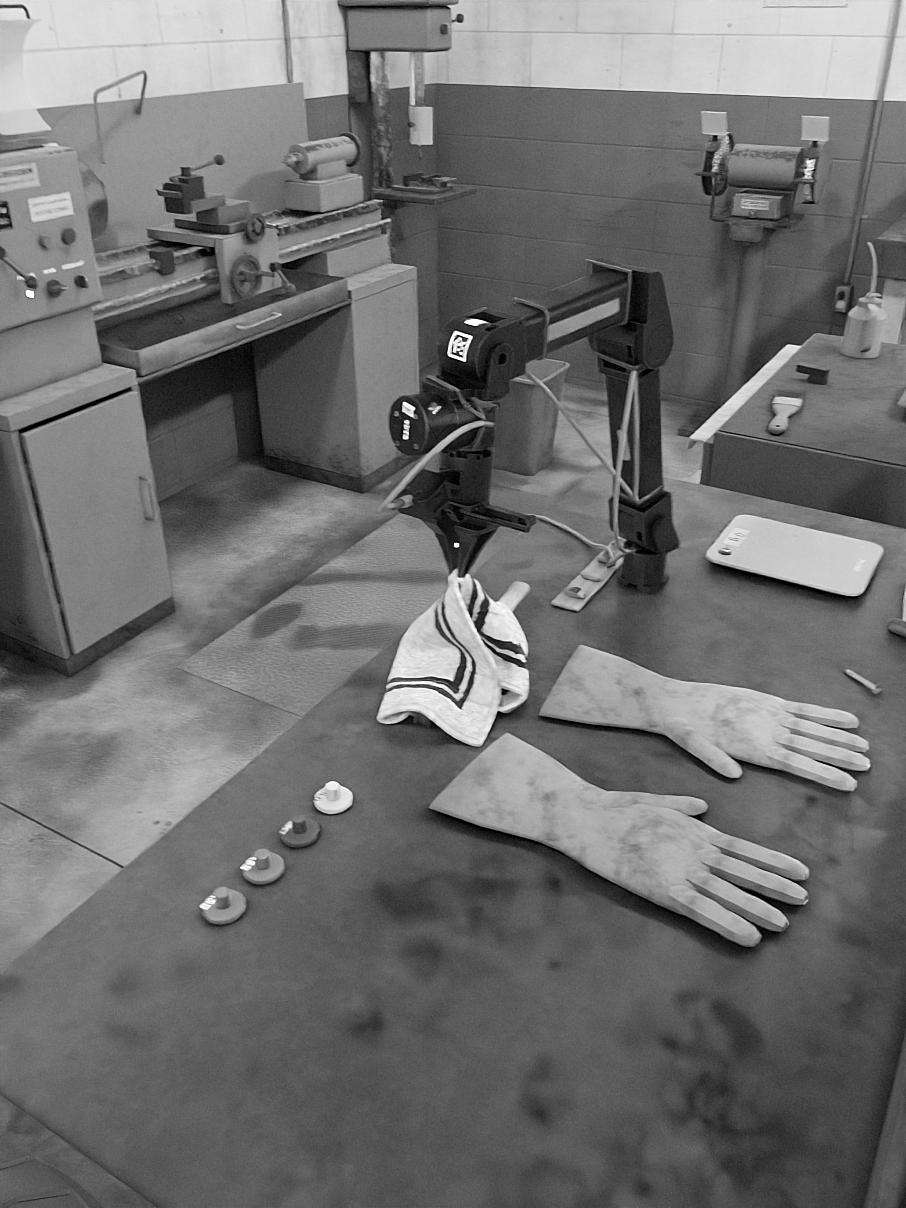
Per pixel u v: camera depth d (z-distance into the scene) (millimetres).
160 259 2789
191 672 2741
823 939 886
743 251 3876
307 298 3171
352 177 3465
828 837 994
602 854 951
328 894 933
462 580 1130
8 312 2372
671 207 4200
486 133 4470
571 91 4201
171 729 2531
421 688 1144
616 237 4375
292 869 960
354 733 1137
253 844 988
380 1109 752
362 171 4206
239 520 3546
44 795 2322
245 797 1047
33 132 2734
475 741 1117
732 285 4212
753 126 3907
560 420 4375
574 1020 817
